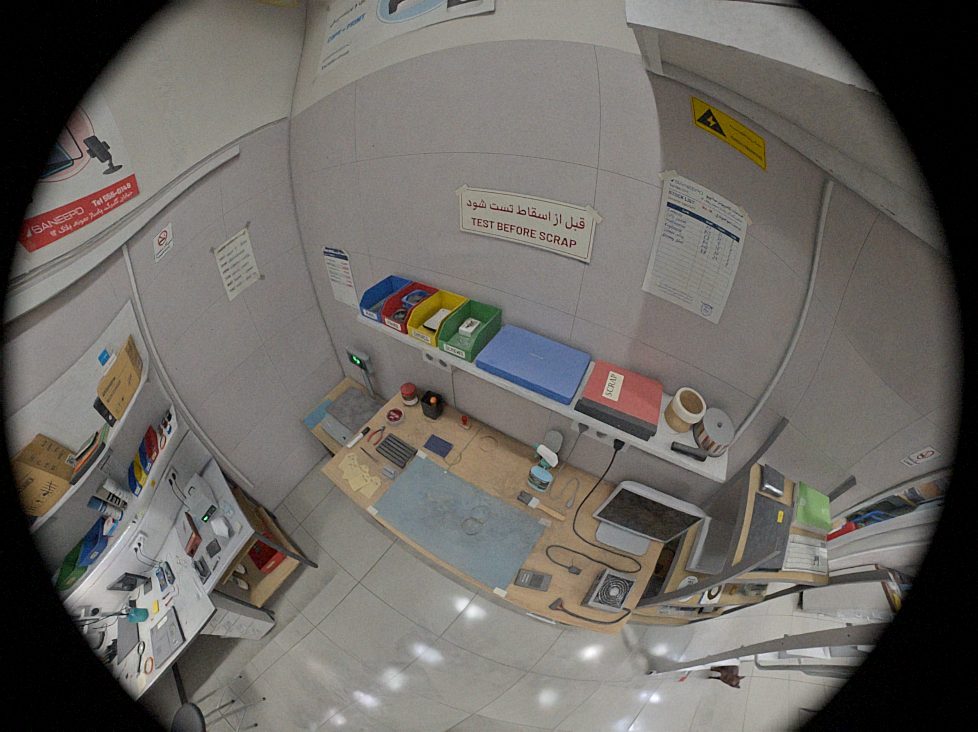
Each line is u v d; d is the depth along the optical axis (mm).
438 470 1164
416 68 461
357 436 1245
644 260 575
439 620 1244
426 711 543
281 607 1038
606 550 894
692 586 484
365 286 1209
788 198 192
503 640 1140
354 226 1014
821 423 325
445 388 1336
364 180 842
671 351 661
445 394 1368
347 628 1089
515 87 437
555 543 941
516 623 1233
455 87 489
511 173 612
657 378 730
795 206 184
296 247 1281
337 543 1558
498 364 772
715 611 606
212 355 1015
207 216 677
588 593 762
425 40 354
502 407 1192
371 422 1325
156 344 601
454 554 916
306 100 646
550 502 1063
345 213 994
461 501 1070
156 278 486
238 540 791
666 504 699
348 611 1198
